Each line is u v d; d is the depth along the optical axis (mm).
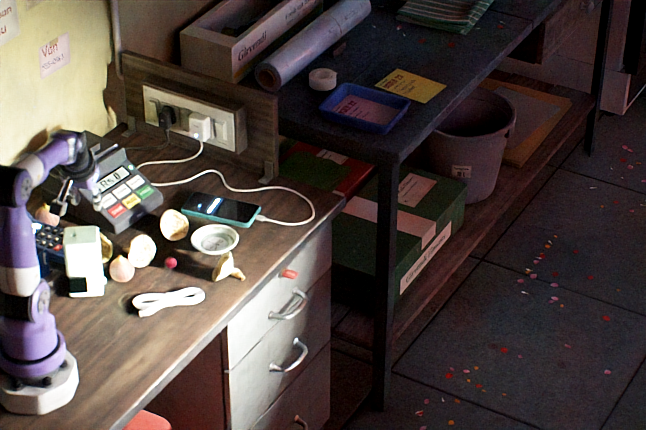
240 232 3075
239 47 3442
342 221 3829
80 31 3185
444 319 4043
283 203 3161
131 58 3275
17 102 3068
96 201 2810
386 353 3631
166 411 3180
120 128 3400
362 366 3883
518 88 4611
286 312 3165
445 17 3724
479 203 4128
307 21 3712
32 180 2452
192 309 2867
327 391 3496
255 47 3510
